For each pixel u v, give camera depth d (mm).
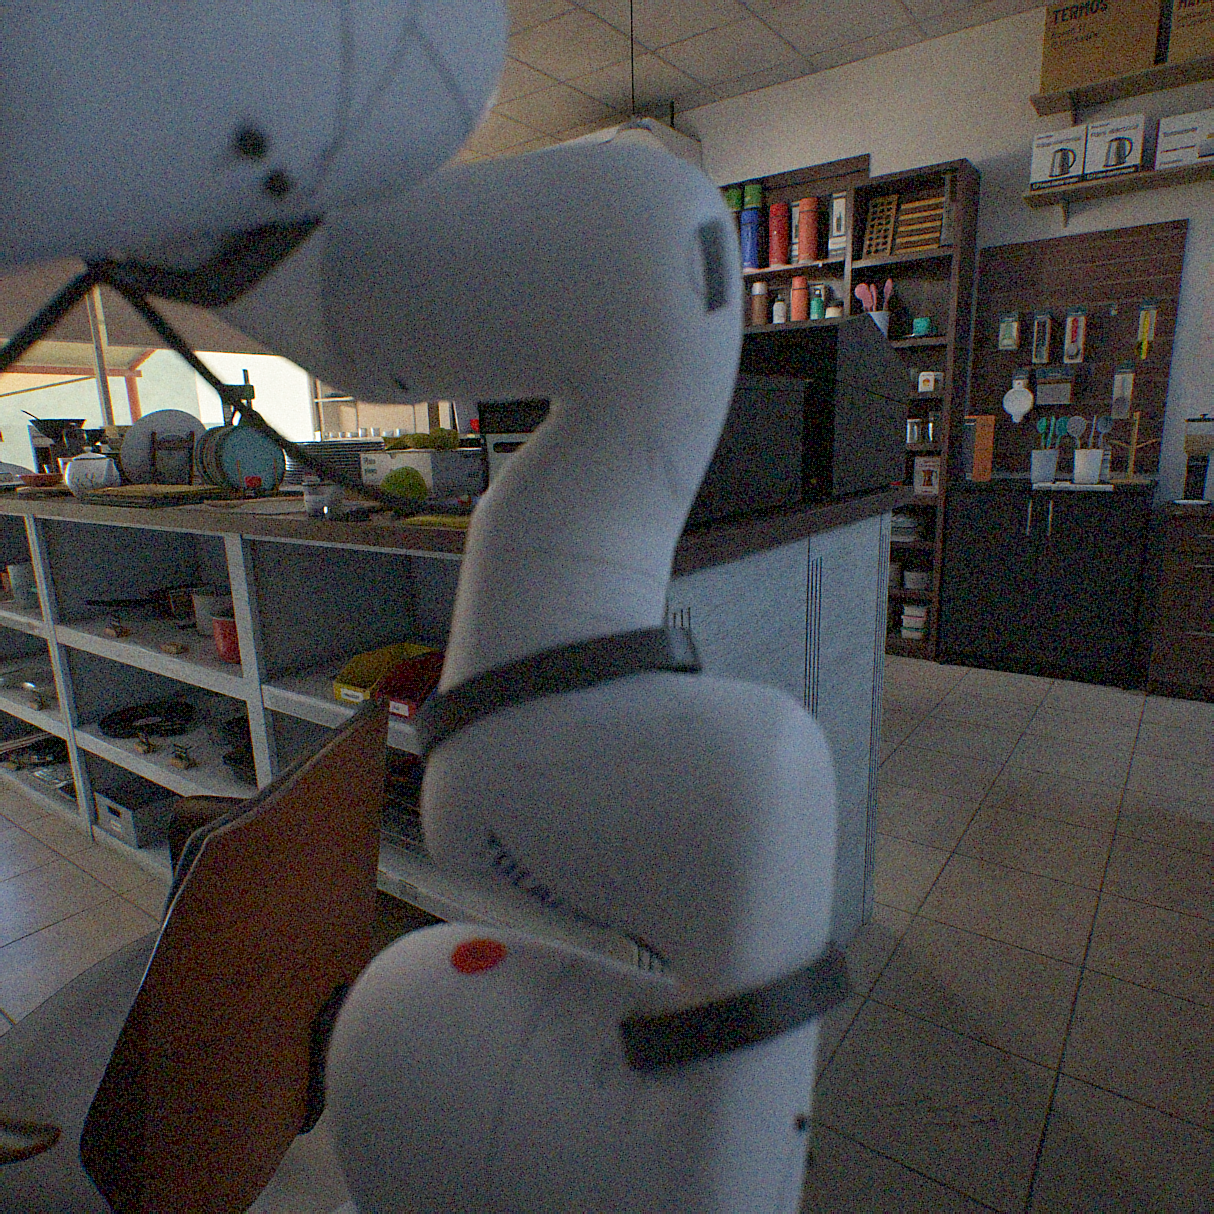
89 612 2705
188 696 2983
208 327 6653
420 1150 261
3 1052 1081
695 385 292
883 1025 1820
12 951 2181
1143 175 3592
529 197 260
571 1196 238
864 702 1984
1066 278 4069
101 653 2423
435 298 278
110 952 2164
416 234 277
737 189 4876
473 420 6286
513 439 1310
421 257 276
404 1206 273
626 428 289
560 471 296
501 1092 255
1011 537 4117
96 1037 1100
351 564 2113
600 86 4694
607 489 296
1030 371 4242
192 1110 832
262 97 147
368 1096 273
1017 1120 1564
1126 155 3617
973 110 4179
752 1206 230
